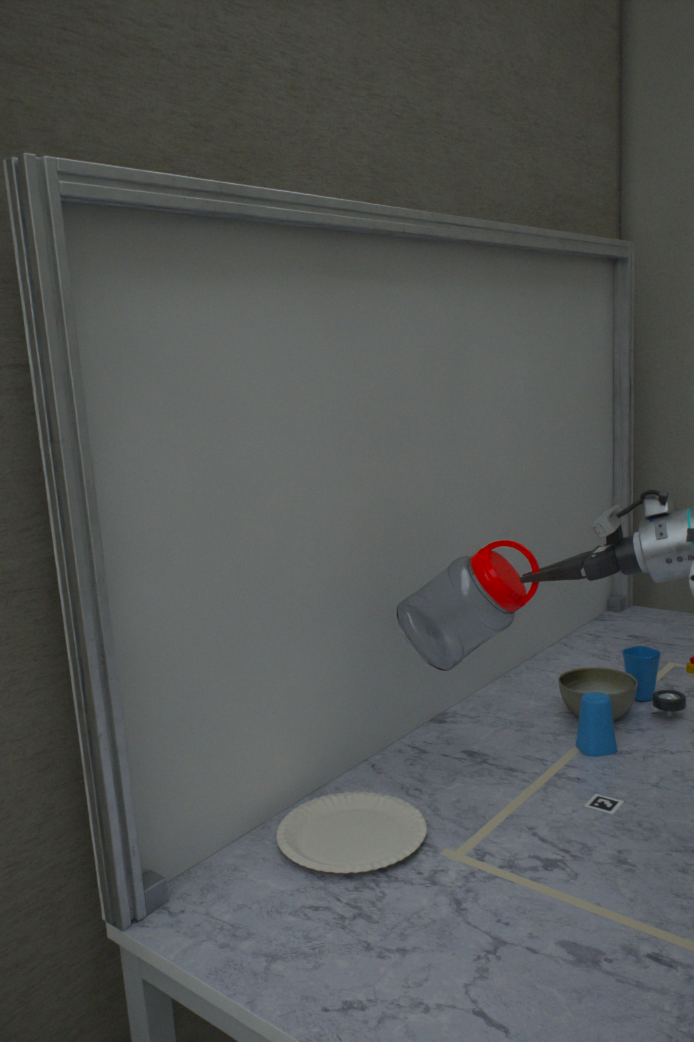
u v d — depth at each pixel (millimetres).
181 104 1230
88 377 1083
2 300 1048
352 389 1475
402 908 1160
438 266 1636
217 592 1278
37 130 1065
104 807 1115
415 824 1343
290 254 1335
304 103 1420
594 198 2287
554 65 2061
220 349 1243
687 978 1003
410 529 1639
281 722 1409
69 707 1168
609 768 1504
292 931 1128
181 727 1247
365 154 1550
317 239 1378
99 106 1129
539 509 2028
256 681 1357
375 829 1355
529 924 1113
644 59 2313
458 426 1735
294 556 1399
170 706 1228
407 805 1396
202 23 1247
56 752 1158
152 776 1214
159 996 1187
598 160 2287
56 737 1156
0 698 1089
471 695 1856
